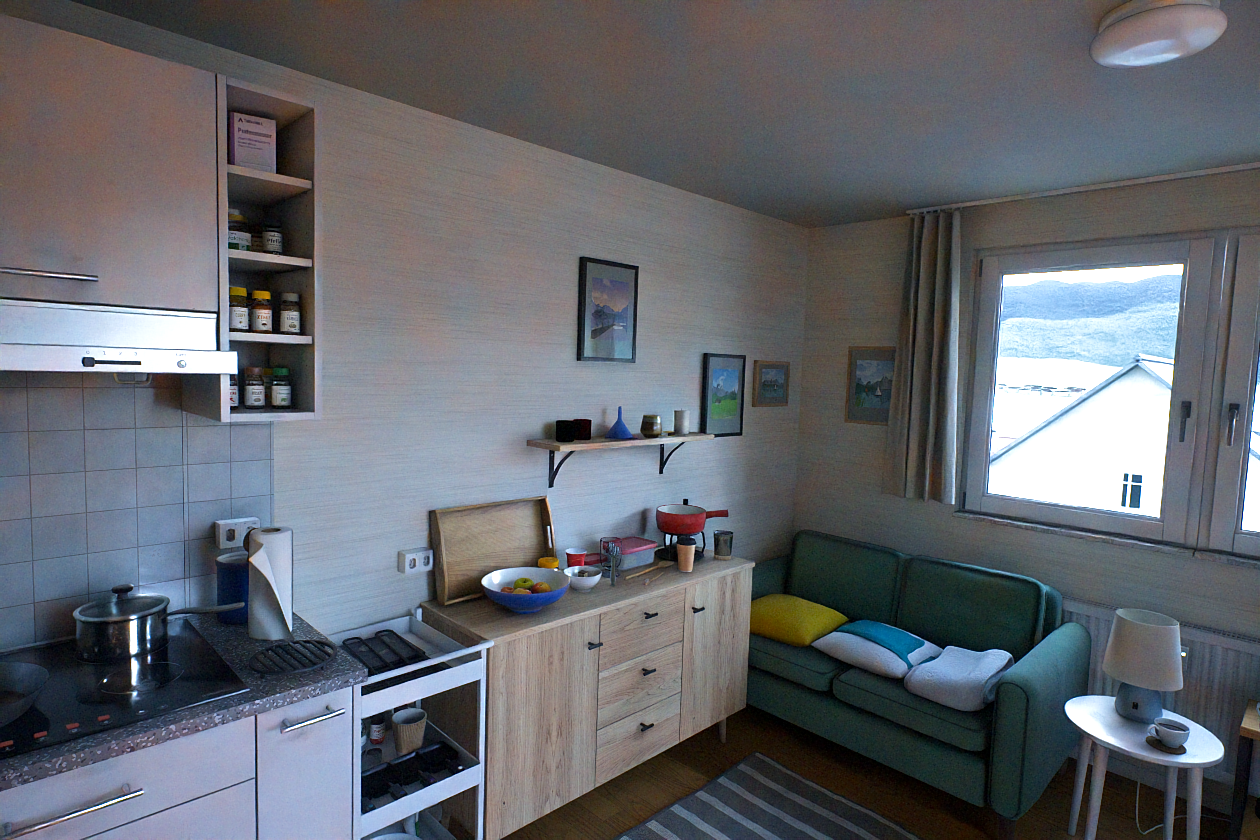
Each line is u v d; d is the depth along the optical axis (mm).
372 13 1591
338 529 2108
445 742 2128
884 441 3537
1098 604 2843
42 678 1362
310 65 1888
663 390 3082
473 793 2112
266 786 1451
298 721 1487
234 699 1397
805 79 1869
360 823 1606
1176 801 2688
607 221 2772
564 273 2641
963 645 2906
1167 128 2136
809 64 1777
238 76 1828
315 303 1665
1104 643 2807
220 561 1820
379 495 2192
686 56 1756
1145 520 2806
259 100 1590
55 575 1636
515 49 1749
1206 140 2228
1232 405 2592
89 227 1356
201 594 1855
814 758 2901
